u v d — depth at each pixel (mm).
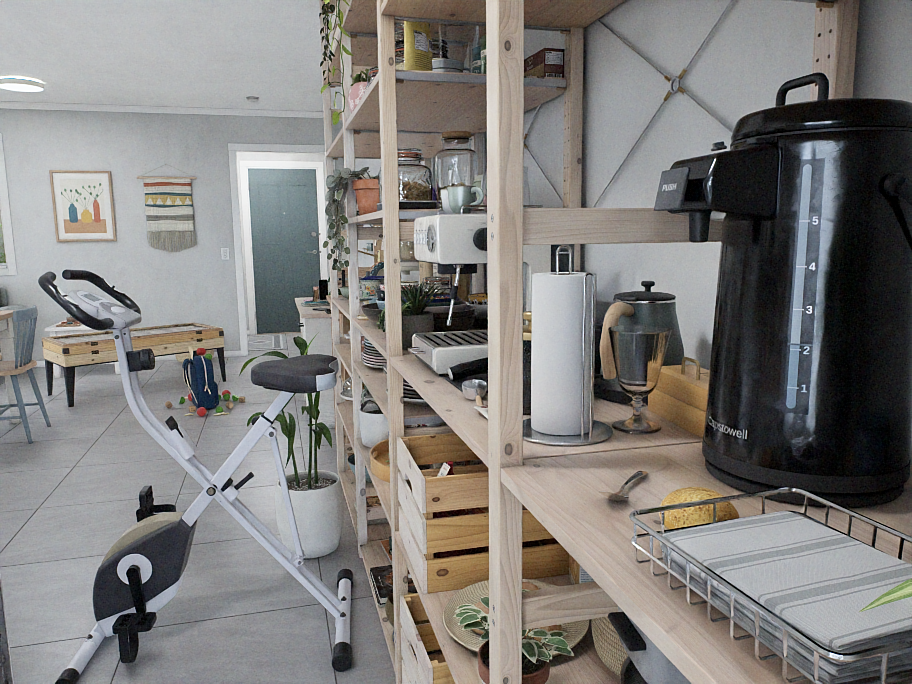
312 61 4976
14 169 6405
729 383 783
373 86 1722
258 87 5817
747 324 756
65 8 3772
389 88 1593
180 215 6808
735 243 770
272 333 8795
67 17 3925
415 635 1589
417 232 1567
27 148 6407
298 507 2572
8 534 2888
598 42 1653
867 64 922
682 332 1373
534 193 2101
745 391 762
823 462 721
